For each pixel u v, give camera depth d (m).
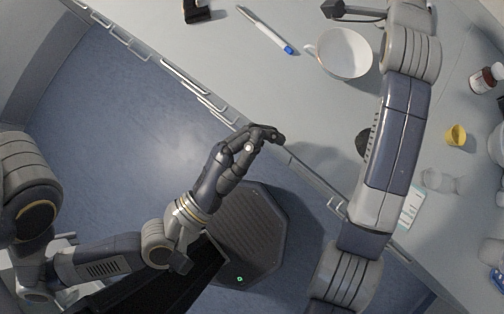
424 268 0.415
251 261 1.098
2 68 1.120
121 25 0.537
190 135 1.433
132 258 0.381
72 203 1.513
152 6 0.529
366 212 0.266
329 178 0.453
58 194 0.233
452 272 0.401
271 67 0.480
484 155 0.408
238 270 1.102
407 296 1.207
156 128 1.463
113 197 1.471
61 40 1.456
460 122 0.422
